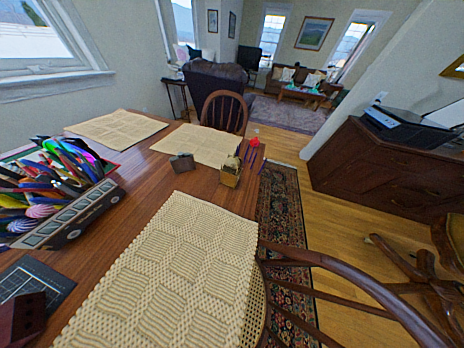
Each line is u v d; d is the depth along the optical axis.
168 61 2.603
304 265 0.358
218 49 3.148
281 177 1.528
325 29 3.520
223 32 3.059
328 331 0.697
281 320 0.705
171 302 0.252
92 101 1.129
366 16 3.214
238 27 3.873
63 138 0.381
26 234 0.231
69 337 0.210
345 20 3.318
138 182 0.451
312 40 3.743
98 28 1.027
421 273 0.817
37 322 0.211
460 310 0.746
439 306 0.735
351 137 1.120
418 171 0.909
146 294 0.255
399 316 0.183
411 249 1.069
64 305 0.237
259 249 0.948
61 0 0.823
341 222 1.183
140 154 0.558
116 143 0.589
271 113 3.125
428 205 1.088
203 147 0.638
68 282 0.257
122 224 0.347
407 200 1.128
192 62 1.428
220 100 1.602
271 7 3.561
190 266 0.295
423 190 1.010
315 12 3.378
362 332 0.707
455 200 0.978
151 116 0.834
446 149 0.848
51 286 0.251
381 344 0.683
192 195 0.436
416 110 1.083
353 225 1.174
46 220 0.251
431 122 0.786
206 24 2.882
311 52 3.938
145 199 0.407
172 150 0.591
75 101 1.028
